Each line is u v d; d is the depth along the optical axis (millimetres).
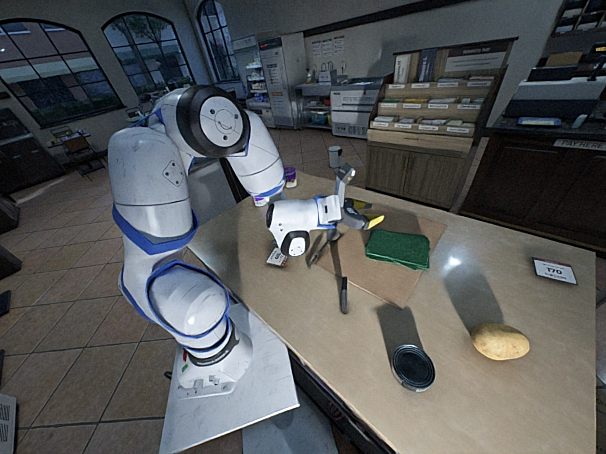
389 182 2393
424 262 671
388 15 3268
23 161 4667
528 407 428
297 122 4918
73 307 1998
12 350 1755
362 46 3735
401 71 2042
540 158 1468
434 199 2160
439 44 3085
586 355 474
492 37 2733
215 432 523
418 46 3248
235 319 739
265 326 704
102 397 1388
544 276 606
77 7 4808
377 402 468
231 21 5321
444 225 822
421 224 845
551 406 424
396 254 712
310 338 590
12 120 4687
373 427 444
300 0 4003
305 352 565
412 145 2021
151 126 350
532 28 2503
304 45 4414
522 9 2479
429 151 1947
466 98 1790
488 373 476
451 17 2871
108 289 2102
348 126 3949
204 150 333
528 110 1525
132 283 401
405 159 2131
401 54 2041
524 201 1650
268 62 4368
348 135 4048
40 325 1901
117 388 1414
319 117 4561
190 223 396
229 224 1052
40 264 2589
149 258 382
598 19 2213
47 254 2728
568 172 1410
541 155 1457
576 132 1281
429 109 1913
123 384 1427
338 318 619
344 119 3922
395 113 2115
